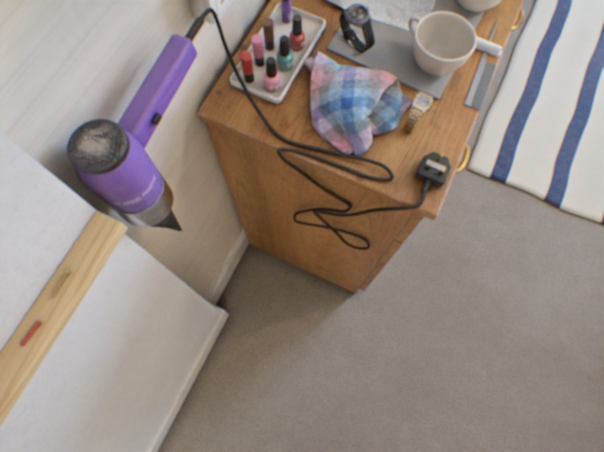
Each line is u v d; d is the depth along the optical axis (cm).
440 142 76.2
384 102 74.3
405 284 155.3
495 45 81.2
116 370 81.4
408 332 149.9
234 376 143.8
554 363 147.7
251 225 133.7
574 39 192.4
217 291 145.8
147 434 121.7
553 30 193.4
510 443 139.3
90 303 62.1
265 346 147.1
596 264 159.5
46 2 42.0
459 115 78.1
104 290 64.3
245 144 82.8
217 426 138.7
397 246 95.4
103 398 81.2
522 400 143.6
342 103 71.8
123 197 54.7
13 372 47.3
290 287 153.8
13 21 39.7
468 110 78.5
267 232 132.6
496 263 158.6
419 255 158.9
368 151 75.3
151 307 84.5
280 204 104.5
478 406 142.7
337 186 81.2
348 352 147.2
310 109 77.7
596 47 191.3
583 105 181.3
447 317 151.9
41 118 47.5
